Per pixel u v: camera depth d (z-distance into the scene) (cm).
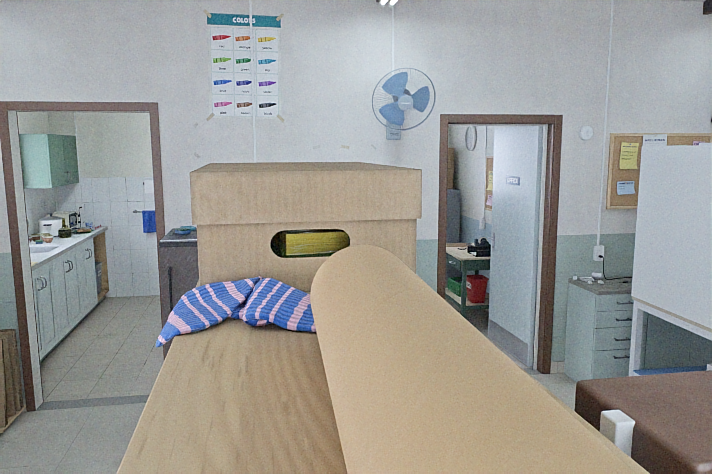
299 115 423.5
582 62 453.1
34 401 421.9
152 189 721.7
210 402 36.0
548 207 468.6
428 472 15.2
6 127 391.6
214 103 412.4
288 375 40.3
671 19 459.9
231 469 28.5
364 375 23.0
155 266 749.5
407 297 29.1
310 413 34.5
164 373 40.7
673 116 472.8
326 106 425.7
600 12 449.4
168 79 405.0
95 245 730.8
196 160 416.3
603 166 467.9
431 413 17.5
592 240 477.5
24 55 387.9
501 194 540.8
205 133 414.5
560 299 480.8
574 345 471.5
